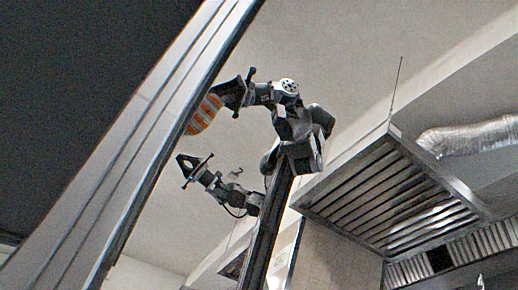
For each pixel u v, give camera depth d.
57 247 0.200
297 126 0.900
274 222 1.060
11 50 0.505
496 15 2.416
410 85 2.973
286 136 0.906
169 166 3.859
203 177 1.133
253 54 2.674
